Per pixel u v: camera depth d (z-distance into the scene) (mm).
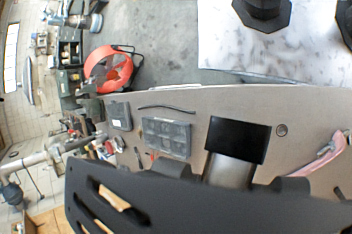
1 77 1641
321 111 146
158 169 69
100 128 962
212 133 92
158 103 484
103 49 1340
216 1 334
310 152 171
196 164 427
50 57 2664
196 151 417
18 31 1786
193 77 1317
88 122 1433
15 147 1818
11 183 496
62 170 1287
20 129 2280
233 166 80
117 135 773
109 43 2261
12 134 2032
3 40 1408
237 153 78
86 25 2110
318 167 140
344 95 85
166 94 450
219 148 87
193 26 1164
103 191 966
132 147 683
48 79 3014
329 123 128
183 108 416
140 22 1619
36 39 2366
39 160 776
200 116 382
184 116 420
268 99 245
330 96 121
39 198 709
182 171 64
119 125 648
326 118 135
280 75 274
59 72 2826
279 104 227
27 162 673
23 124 2376
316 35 148
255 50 308
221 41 373
